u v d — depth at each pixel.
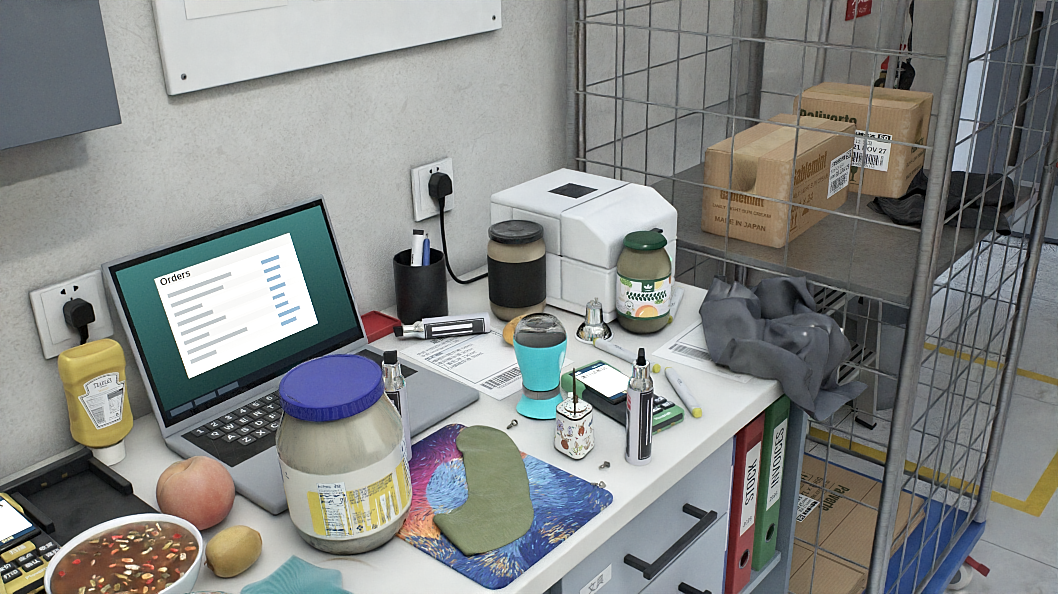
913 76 2.895
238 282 1.278
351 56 1.379
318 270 1.367
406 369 1.348
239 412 1.249
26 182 1.094
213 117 1.253
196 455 1.163
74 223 1.148
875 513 2.178
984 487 2.148
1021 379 3.136
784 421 1.540
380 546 1.026
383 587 0.968
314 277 1.362
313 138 1.382
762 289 1.454
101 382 1.137
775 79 2.403
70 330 1.165
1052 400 3.013
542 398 1.242
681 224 1.754
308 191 1.399
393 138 1.497
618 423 1.239
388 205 1.524
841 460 2.742
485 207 1.700
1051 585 2.256
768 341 1.379
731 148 1.551
